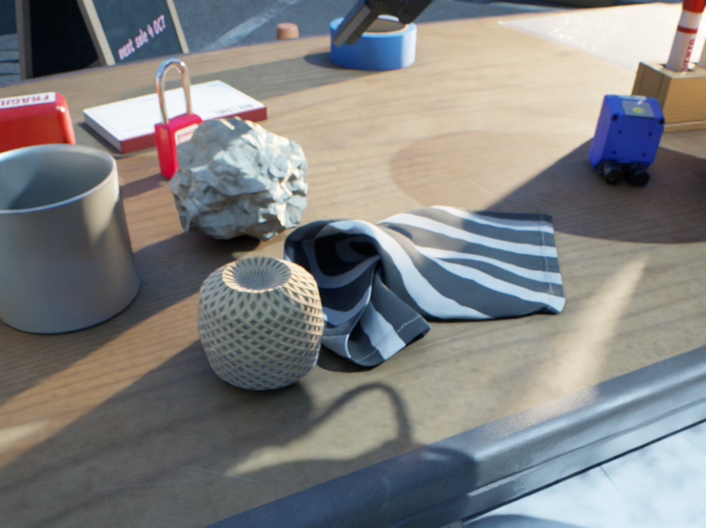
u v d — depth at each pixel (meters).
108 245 0.416
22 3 1.907
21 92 0.735
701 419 0.463
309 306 0.366
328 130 0.656
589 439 0.404
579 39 0.901
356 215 0.540
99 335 0.433
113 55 2.039
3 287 0.413
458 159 0.616
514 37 0.894
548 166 0.612
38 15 2.026
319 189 0.570
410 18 0.450
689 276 0.493
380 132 0.655
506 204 0.559
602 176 0.601
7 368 0.411
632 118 0.557
